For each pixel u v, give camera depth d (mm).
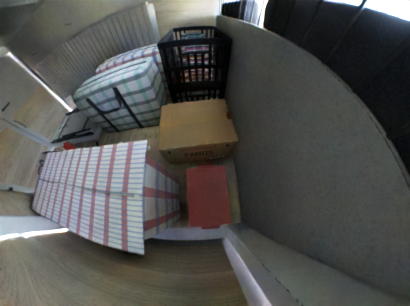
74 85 853
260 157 395
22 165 438
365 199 55
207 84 635
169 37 557
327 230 100
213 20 638
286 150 245
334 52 80
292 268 109
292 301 53
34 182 555
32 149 572
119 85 489
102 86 460
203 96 725
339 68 84
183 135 565
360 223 53
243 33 325
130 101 606
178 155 632
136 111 691
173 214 460
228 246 437
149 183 291
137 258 292
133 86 518
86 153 277
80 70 732
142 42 727
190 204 527
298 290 62
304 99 163
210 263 296
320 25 77
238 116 603
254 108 404
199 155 669
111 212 207
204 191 555
